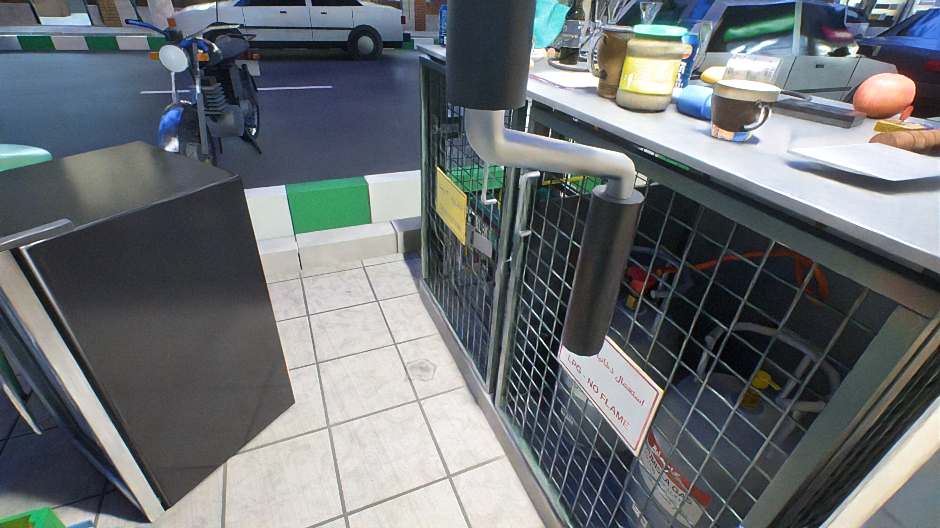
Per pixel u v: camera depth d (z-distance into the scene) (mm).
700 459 844
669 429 909
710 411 877
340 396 1555
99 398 969
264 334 1292
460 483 1303
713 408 880
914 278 393
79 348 882
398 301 2034
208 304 1102
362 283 2143
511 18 127
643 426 752
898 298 401
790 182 506
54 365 853
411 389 1597
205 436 1221
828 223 441
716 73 1049
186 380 1114
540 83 972
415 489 1283
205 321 1109
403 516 1215
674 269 1110
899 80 771
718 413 869
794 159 581
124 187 980
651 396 720
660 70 728
